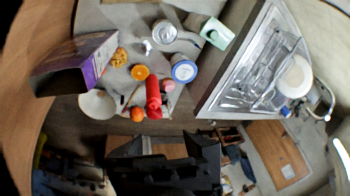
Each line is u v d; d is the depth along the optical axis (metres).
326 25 0.117
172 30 0.309
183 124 2.186
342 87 0.236
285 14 0.260
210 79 0.463
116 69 0.436
